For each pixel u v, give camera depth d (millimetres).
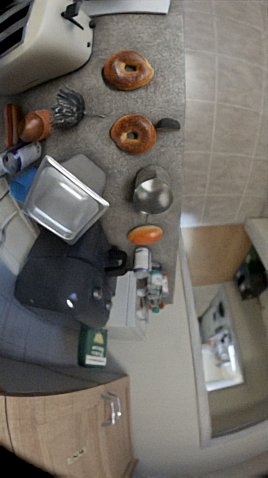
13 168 235
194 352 782
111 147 345
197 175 1360
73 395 178
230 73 720
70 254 365
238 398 1214
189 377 665
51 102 235
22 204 423
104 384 340
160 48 182
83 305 315
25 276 311
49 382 191
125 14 100
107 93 251
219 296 3131
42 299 277
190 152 1209
